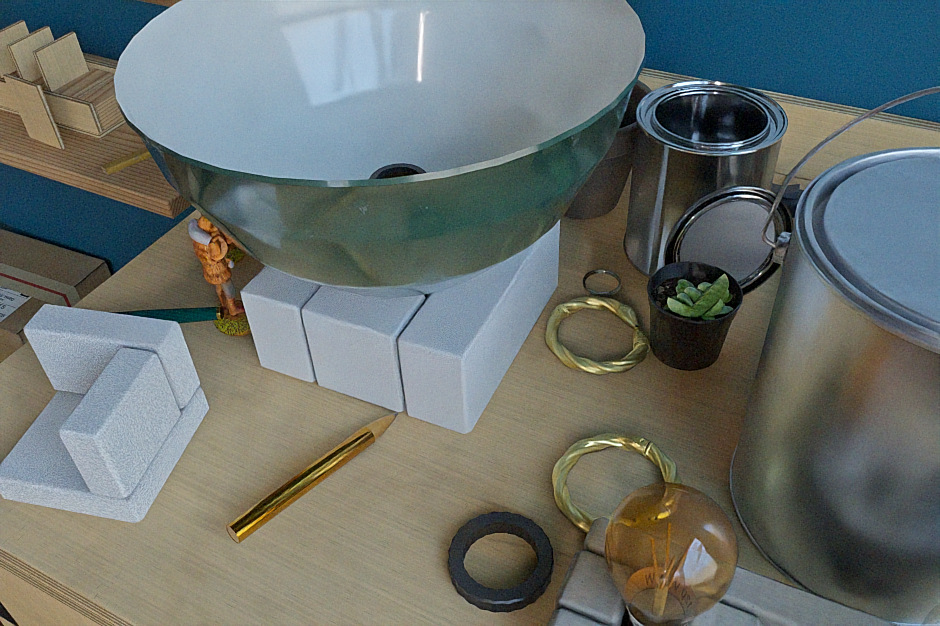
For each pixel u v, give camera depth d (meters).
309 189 0.397
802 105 0.738
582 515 0.509
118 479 0.500
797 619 0.423
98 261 1.507
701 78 0.782
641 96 0.717
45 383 0.625
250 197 0.413
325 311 0.557
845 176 0.440
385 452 0.564
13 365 0.641
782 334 0.427
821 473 0.424
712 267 0.607
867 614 0.426
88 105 0.977
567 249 0.716
